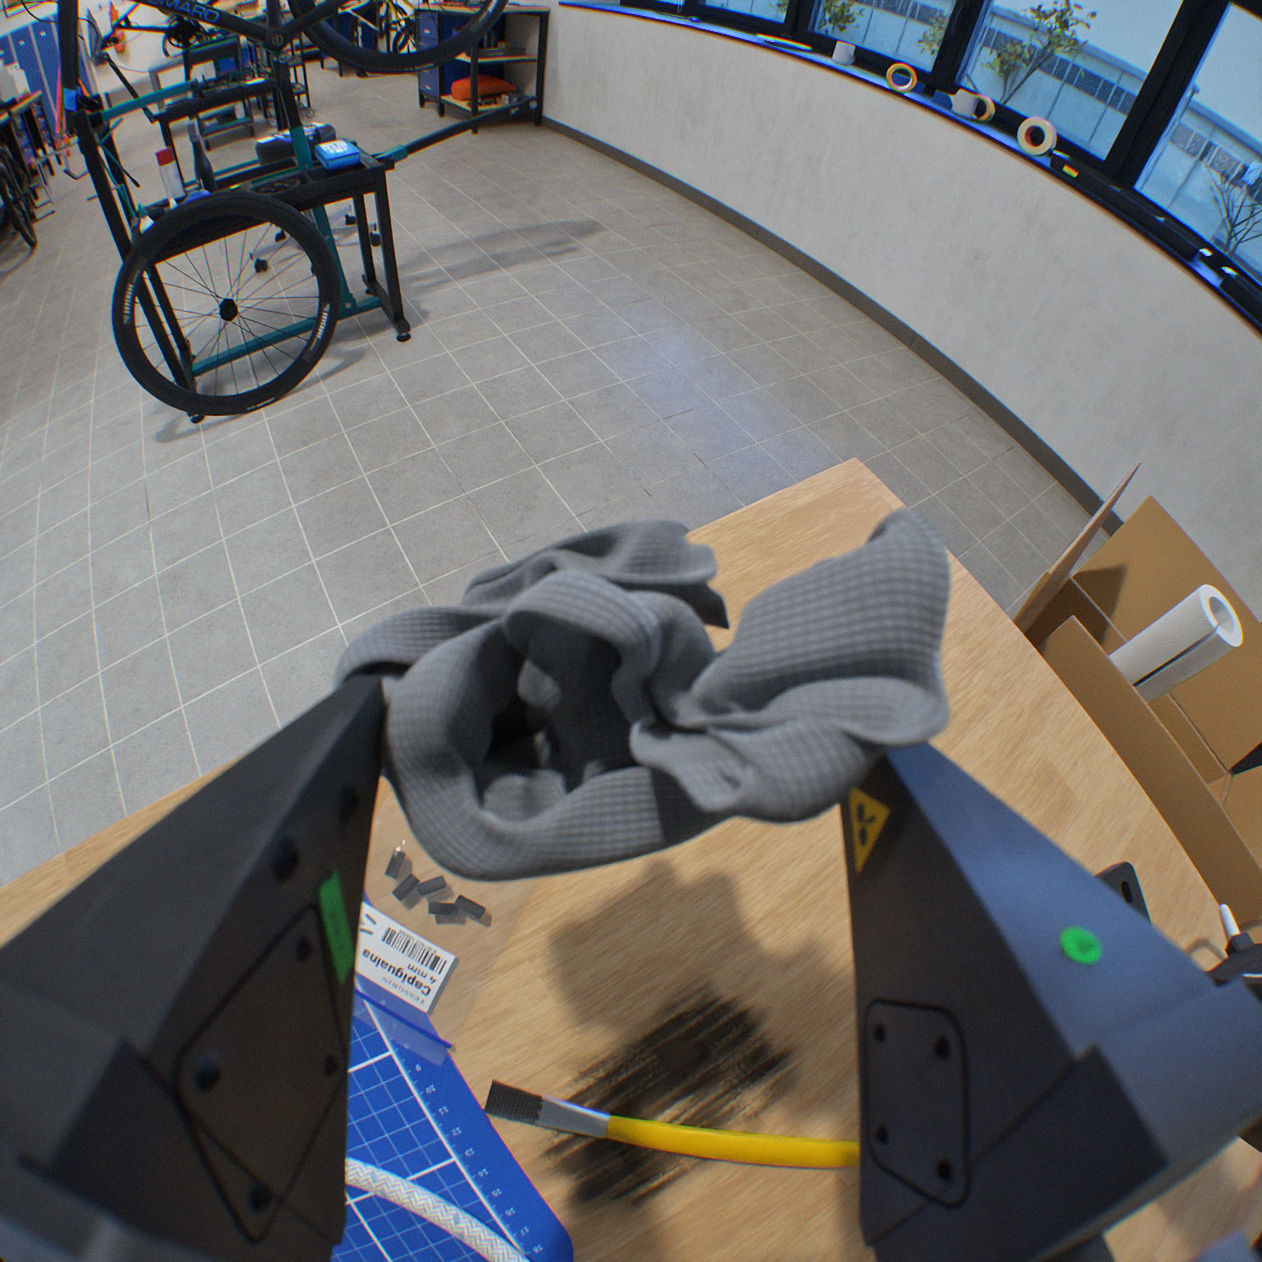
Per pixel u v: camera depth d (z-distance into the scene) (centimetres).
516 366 176.0
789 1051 20.5
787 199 227.1
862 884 8.9
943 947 6.3
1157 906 24.8
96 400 152.5
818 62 171.3
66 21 52.9
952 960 6.1
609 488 153.1
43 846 84.7
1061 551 168.3
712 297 214.5
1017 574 159.0
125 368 162.2
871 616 8.1
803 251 236.8
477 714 10.2
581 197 259.6
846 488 37.7
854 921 9.0
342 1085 6.9
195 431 148.5
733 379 185.9
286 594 125.2
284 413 155.5
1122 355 146.2
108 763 97.6
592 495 151.2
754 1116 18.9
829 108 183.1
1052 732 30.0
